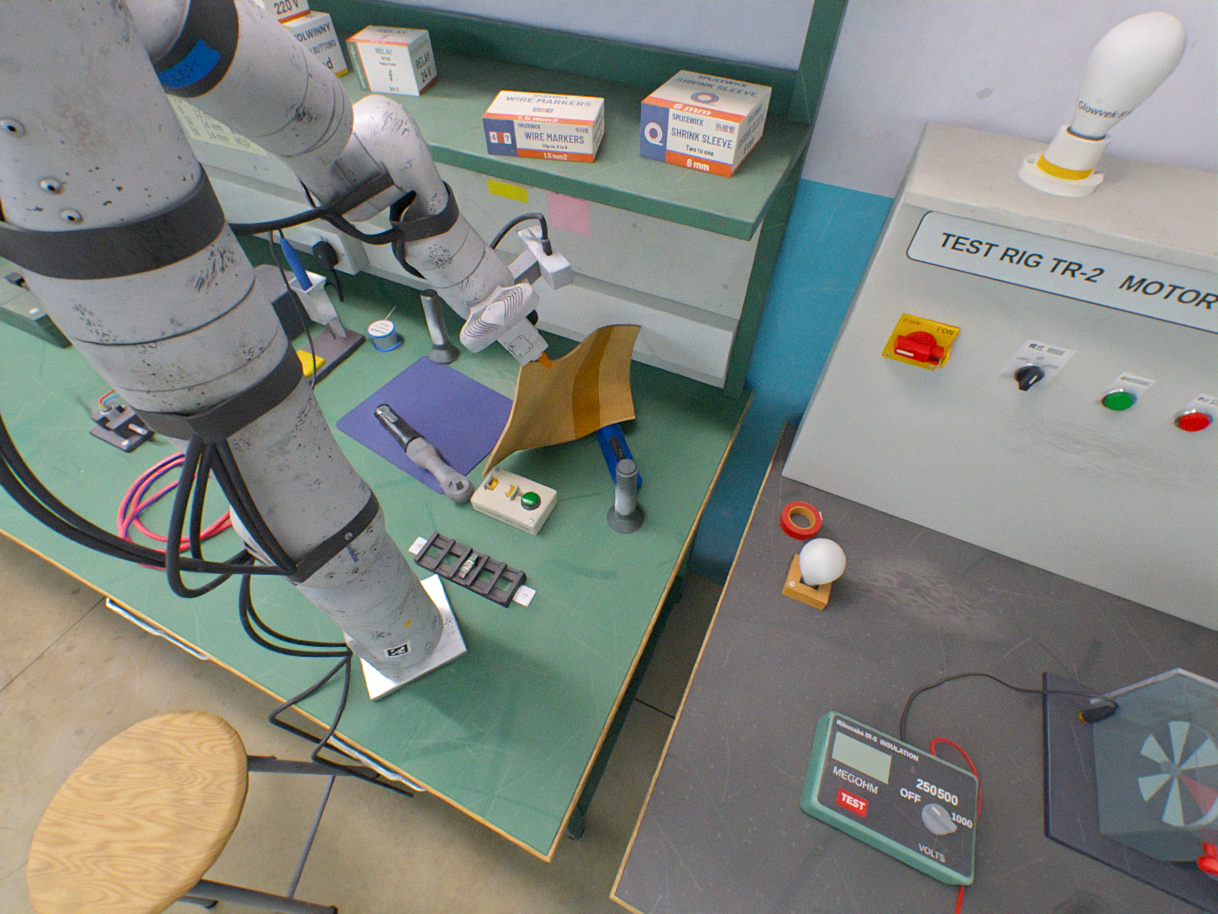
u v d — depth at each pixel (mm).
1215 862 512
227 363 294
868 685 722
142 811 832
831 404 773
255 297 301
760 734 684
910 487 823
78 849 803
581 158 547
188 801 841
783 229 713
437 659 673
